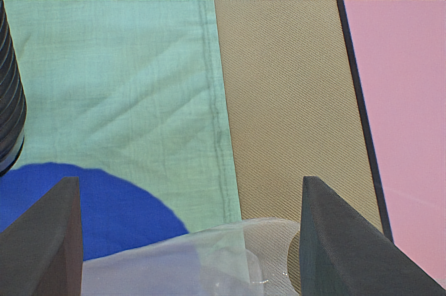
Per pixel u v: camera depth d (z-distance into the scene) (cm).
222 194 55.7
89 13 62.0
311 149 57.3
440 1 62.5
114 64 60.1
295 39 61.1
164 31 61.3
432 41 61.0
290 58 60.4
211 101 58.8
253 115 58.4
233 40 61.1
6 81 51.9
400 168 56.6
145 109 58.5
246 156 57.0
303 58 60.4
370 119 58.2
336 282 10.5
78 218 12.4
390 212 55.2
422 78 59.7
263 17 62.0
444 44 60.9
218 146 57.3
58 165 56.6
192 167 56.6
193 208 55.3
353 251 10.8
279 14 62.1
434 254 54.0
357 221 11.4
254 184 56.2
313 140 57.6
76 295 12.2
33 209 11.6
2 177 56.2
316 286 11.3
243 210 55.3
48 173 56.4
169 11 62.1
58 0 62.5
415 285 10.2
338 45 60.9
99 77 59.6
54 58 60.3
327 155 57.1
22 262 10.5
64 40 61.0
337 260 10.6
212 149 57.2
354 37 61.2
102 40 61.0
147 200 55.5
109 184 56.0
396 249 10.8
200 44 60.8
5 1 62.5
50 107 58.6
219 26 61.6
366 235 11.1
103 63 60.1
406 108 58.6
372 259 10.6
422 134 57.7
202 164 56.7
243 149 57.3
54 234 11.1
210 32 61.3
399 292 10.0
